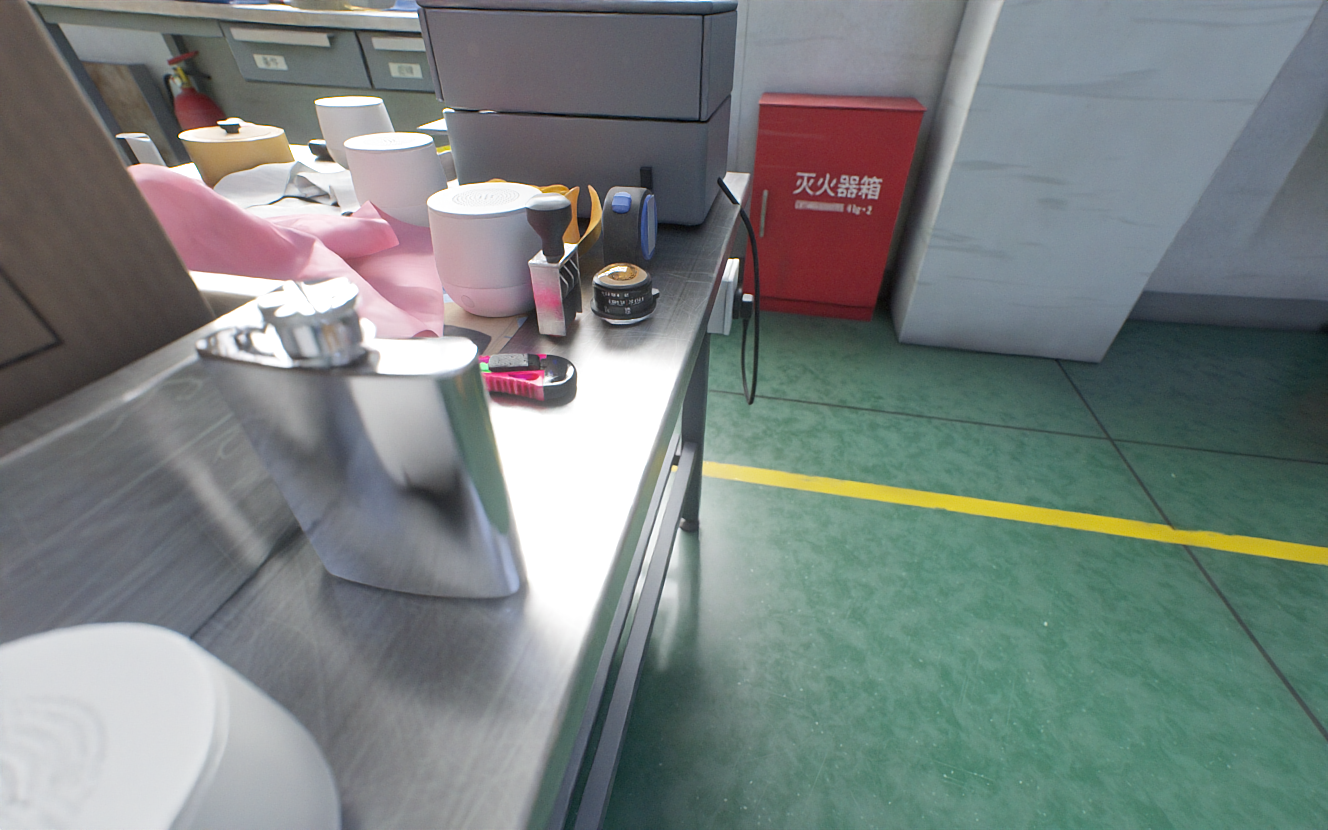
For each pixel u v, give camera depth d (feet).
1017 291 5.305
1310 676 3.050
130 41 6.728
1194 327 6.211
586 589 0.772
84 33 6.789
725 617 3.272
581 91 1.736
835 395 5.088
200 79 6.698
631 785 2.571
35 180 0.588
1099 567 3.583
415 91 5.113
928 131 5.648
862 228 5.622
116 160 0.650
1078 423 4.797
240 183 2.172
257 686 0.661
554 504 0.899
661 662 3.048
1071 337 5.469
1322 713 2.899
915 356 5.660
